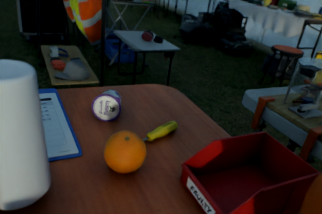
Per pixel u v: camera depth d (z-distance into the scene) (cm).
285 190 44.4
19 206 39.4
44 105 69.5
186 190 50.5
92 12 195.1
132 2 282.5
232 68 362.8
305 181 46.0
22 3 323.5
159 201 47.3
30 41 350.4
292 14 337.4
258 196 41.7
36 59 302.4
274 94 98.1
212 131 70.1
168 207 46.4
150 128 67.5
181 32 464.2
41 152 39.6
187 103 82.4
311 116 80.9
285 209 47.6
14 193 38.3
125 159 48.3
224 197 49.7
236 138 53.5
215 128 71.6
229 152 54.6
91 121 66.7
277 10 356.1
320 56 322.0
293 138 79.6
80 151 55.8
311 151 74.9
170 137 65.2
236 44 410.8
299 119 79.3
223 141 52.3
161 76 306.0
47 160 42.1
